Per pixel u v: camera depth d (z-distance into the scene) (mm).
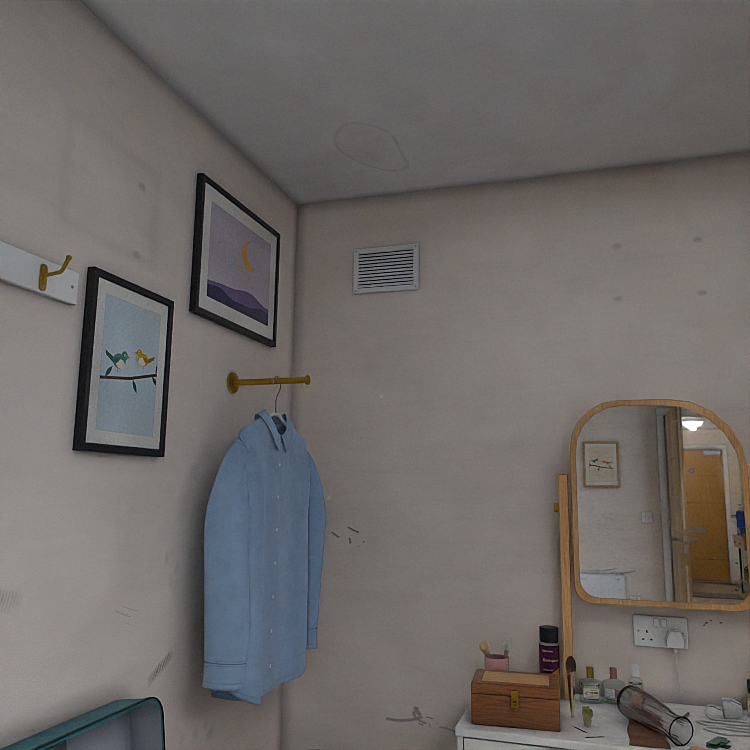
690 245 2195
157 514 1746
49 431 1415
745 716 1880
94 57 1586
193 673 1870
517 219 2378
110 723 1536
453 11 1565
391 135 2115
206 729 1920
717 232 2177
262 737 2224
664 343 2172
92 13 1585
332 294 2545
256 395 2271
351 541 2376
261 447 1921
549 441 2230
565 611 2041
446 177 2393
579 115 1989
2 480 1300
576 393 2229
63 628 1431
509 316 2334
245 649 1745
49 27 1456
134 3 1553
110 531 1578
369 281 2505
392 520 2344
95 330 1533
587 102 1922
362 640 2311
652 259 2223
